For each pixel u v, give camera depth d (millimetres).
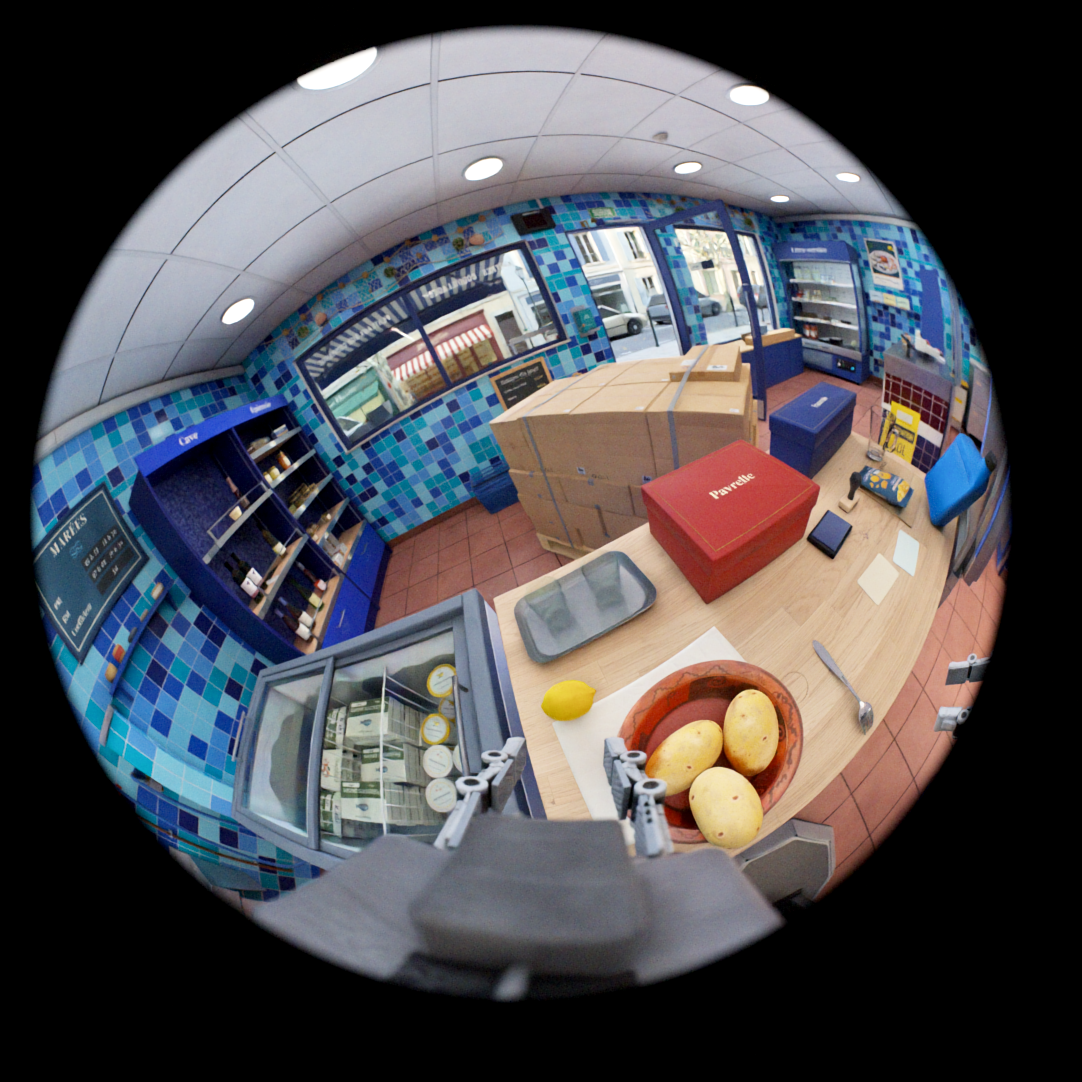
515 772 124
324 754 559
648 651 334
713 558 284
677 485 407
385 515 2613
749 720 159
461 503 2739
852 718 100
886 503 225
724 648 282
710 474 391
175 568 660
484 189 1046
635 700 288
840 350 1566
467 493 2700
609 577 461
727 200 1194
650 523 476
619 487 1073
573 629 412
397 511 2623
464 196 1070
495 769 110
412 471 2461
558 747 275
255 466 1269
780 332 1967
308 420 1962
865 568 208
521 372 2213
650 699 242
